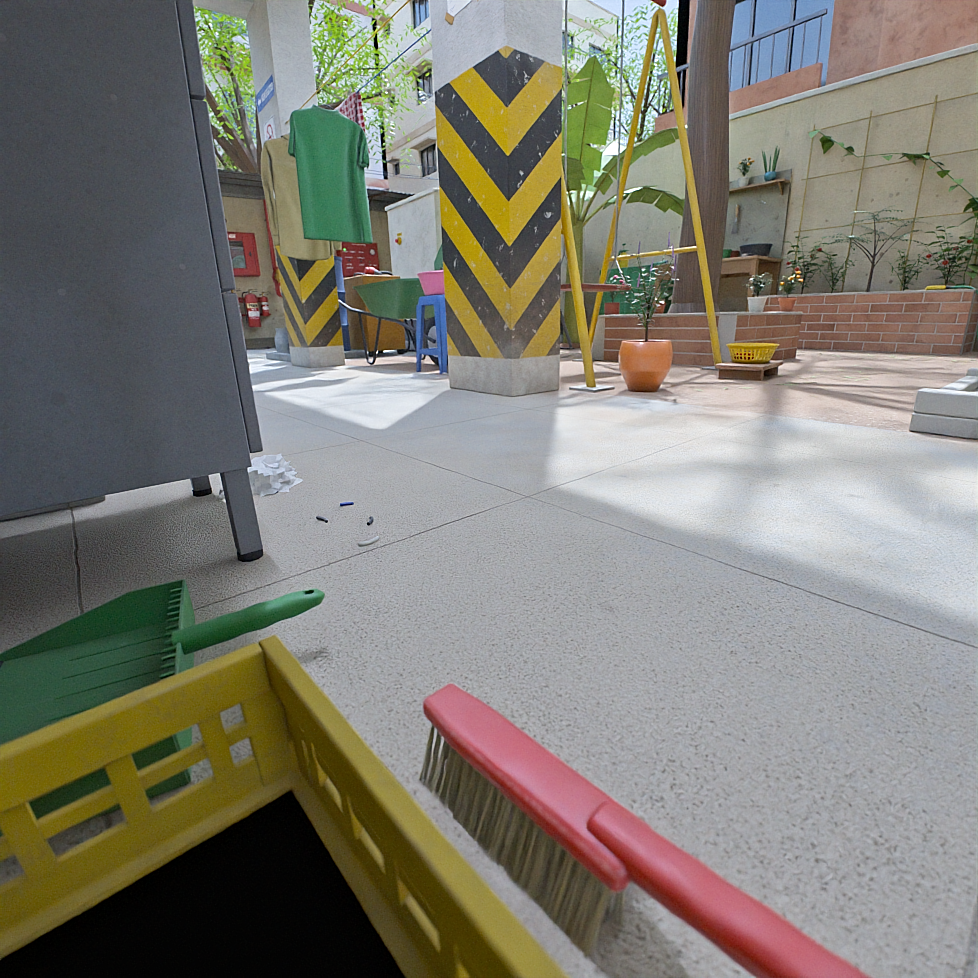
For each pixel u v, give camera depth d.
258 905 0.253
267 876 0.267
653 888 0.212
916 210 3.863
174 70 0.492
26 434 0.488
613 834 0.231
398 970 0.225
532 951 0.145
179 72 0.495
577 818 0.246
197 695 0.270
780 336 3.195
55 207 0.461
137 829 0.269
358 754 0.217
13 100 0.424
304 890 0.260
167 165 0.509
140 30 0.467
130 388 0.535
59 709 0.402
